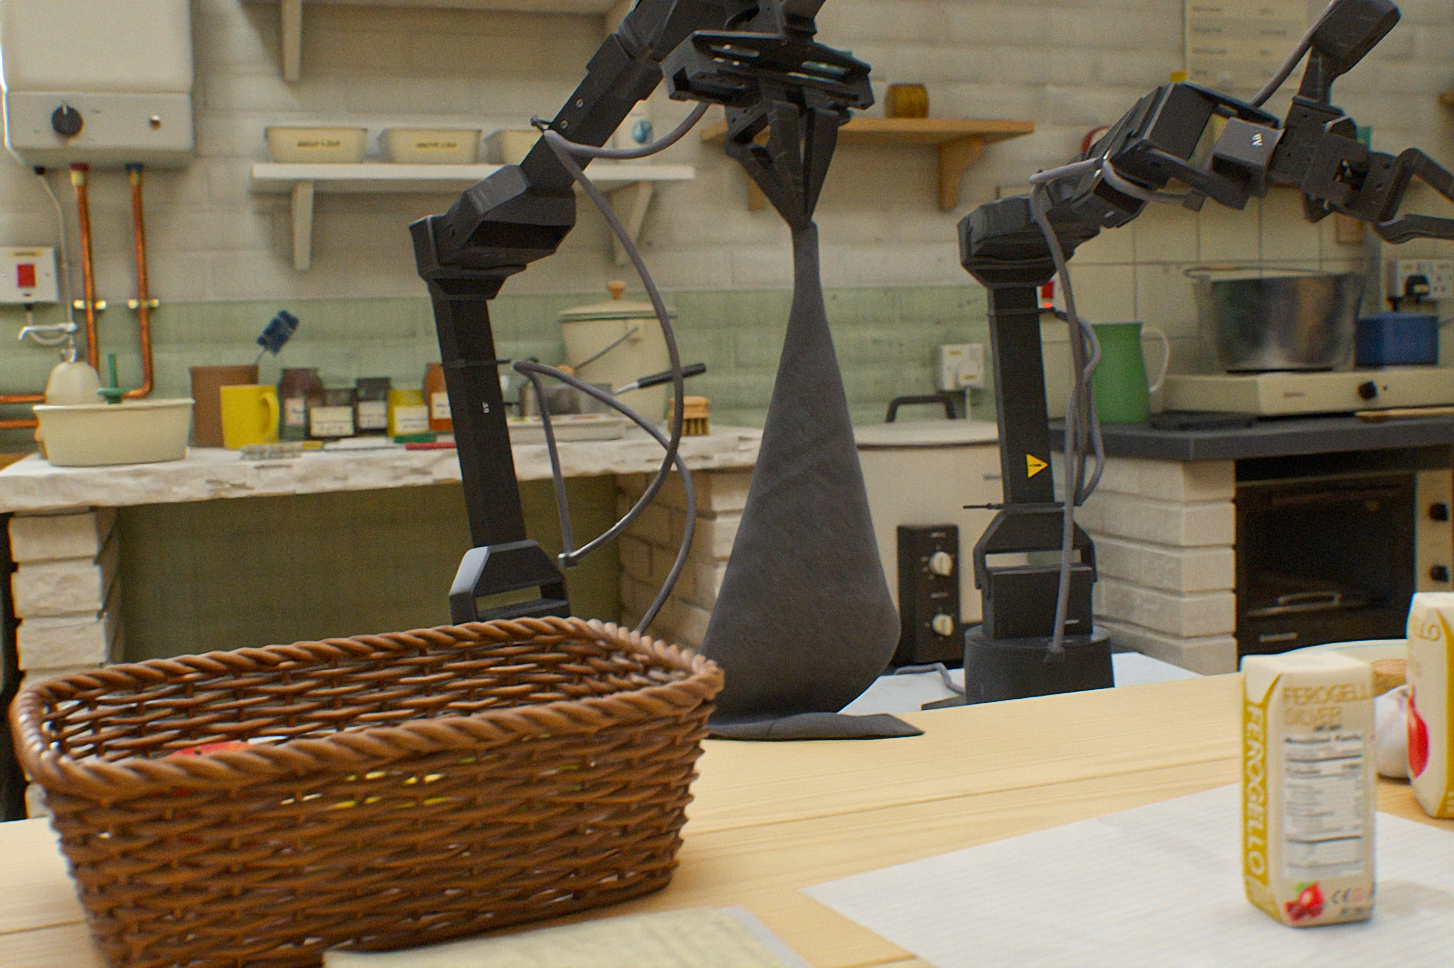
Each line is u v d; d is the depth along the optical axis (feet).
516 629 2.686
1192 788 2.631
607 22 8.657
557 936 1.990
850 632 3.126
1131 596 8.477
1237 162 3.158
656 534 8.150
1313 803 1.968
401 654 2.615
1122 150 3.329
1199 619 8.077
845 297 9.320
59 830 1.892
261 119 8.162
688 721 2.162
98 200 7.919
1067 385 9.822
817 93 3.194
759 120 3.129
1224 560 8.105
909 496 7.869
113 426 6.413
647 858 2.197
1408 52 10.593
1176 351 10.077
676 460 3.904
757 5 3.178
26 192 7.805
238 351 8.190
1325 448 8.096
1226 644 8.139
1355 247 10.500
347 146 7.739
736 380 9.121
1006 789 2.671
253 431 7.305
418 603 8.589
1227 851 2.302
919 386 9.520
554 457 4.032
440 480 6.709
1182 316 10.078
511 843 2.058
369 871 2.074
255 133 8.152
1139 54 9.905
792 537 3.087
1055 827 2.447
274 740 2.496
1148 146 3.223
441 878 2.024
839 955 1.963
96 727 2.364
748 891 2.207
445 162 7.919
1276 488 8.481
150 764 1.809
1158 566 8.215
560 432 6.949
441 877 2.022
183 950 1.888
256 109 8.147
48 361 7.886
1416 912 2.036
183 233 8.065
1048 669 4.118
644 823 2.167
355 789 1.919
